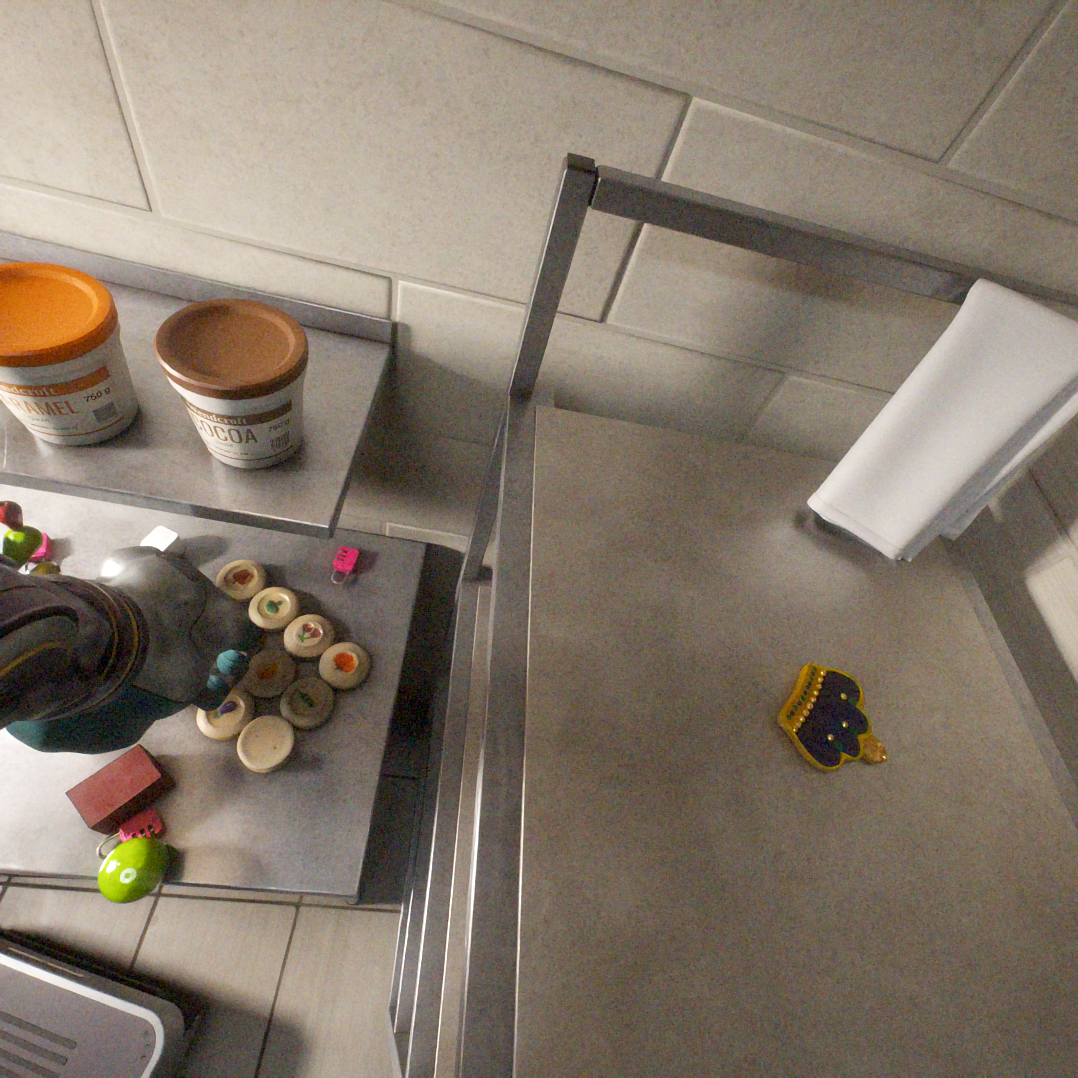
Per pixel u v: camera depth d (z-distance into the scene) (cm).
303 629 80.4
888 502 53.9
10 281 43.2
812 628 50.2
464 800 70.7
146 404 52.4
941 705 48.7
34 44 44.5
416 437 77.7
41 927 120.0
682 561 51.1
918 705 48.2
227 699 73.0
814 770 42.6
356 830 69.8
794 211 51.7
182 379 41.4
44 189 53.6
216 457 50.4
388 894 137.4
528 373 56.3
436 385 70.2
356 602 86.7
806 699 45.0
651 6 41.0
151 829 63.8
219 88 46.2
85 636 30.6
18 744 66.8
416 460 81.4
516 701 40.7
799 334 61.9
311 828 68.9
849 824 40.9
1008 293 46.0
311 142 49.1
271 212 54.0
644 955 33.5
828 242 45.2
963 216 51.4
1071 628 58.1
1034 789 46.1
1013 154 47.3
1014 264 54.6
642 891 35.4
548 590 46.2
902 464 52.5
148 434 50.6
